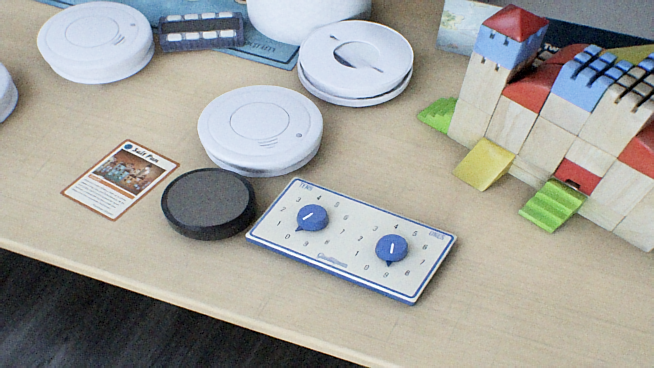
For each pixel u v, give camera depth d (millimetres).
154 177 671
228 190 632
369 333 588
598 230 641
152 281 614
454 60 752
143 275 617
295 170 676
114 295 1397
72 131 702
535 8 792
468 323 593
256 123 662
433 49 761
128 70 738
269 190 664
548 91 554
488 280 614
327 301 604
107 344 1342
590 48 530
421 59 753
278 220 629
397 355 578
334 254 610
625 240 634
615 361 575
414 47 762
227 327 1361
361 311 599
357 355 580
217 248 631
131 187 665
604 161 571
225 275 617
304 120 667
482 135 656
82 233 639
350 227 625
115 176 671
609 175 578
